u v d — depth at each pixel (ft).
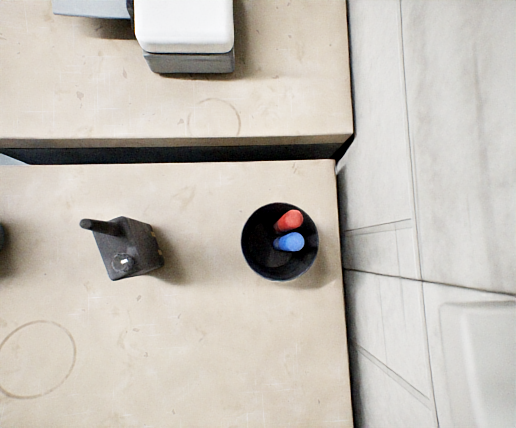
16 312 1.462
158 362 1.472
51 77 1.436
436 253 0.945
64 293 1.479
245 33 1.504
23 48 1.442
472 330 0.616
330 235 1.569
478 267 0.787
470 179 0.802
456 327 0.636
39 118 1.417
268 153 1.723
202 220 1.543
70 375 1.449
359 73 1.467
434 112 0.934
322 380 1.502
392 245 1.205
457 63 0.840
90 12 1.345
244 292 1.521
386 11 1.207
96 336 1.469
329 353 1.516
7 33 1.444
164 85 1.460
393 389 1.250
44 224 1.503
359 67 1.465
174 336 1.486
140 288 1.498
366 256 1.449
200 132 1.449
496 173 0.726
